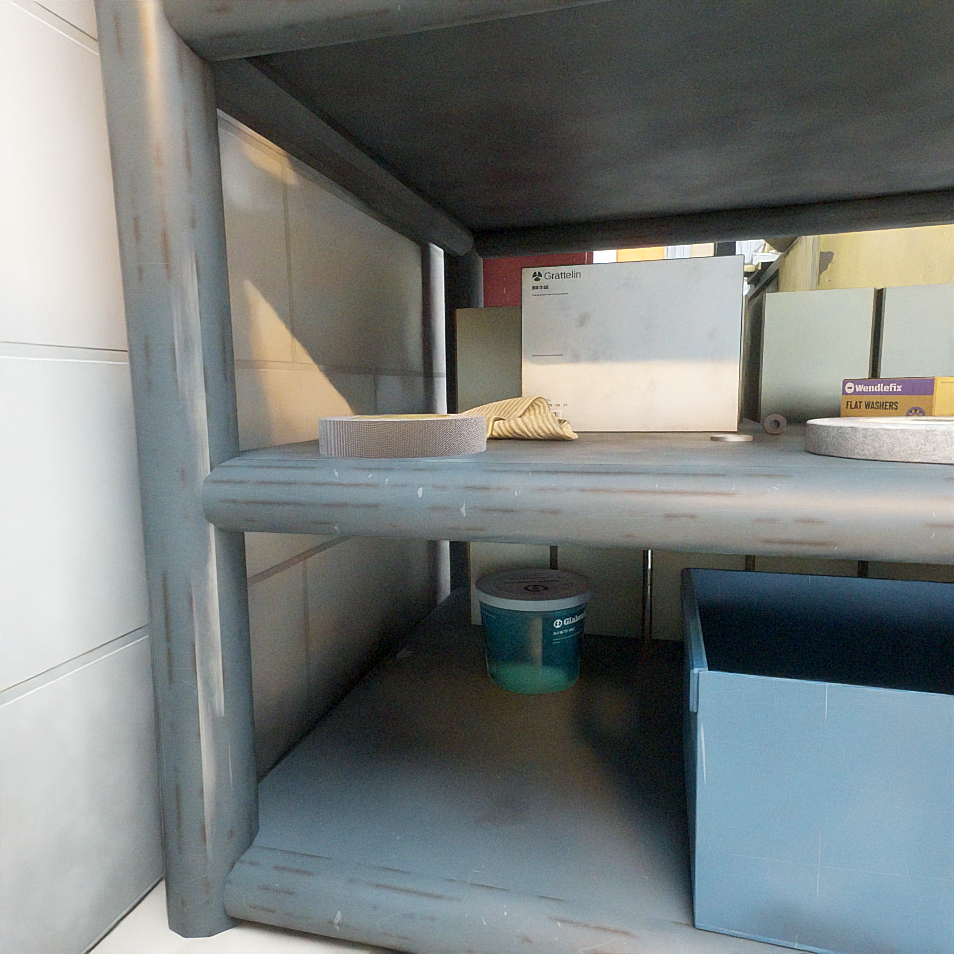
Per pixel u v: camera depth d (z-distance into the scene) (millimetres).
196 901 480
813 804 392
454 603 1046
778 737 392
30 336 416
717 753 402
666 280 655
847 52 522
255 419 640
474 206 922
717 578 620
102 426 468
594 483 385
